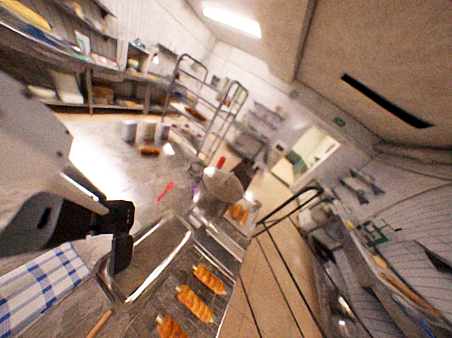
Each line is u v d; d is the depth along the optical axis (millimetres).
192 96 4239
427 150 1568
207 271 414
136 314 268
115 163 599
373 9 830
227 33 2679
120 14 1614
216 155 3113
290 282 1439
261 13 1280
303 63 2070
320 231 2245
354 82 1553
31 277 233
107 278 282
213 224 582
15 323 209
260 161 4141
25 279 229
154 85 2404
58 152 89
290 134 3440
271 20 1304
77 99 1516
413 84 1092
